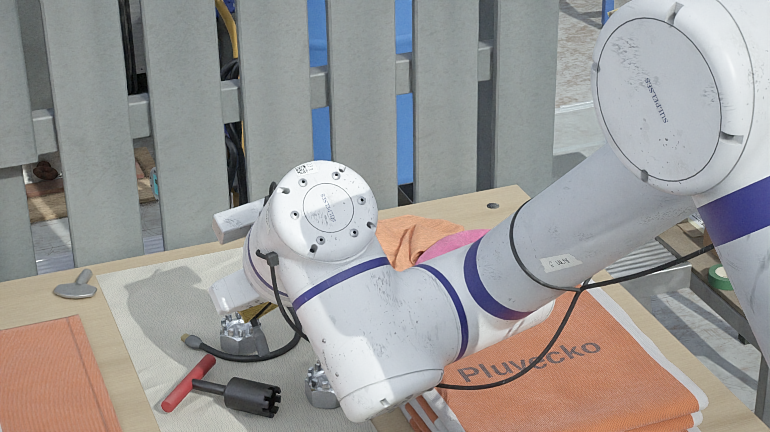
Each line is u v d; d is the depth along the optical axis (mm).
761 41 825
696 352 3162
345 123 1978
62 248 3615
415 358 1334
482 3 2075
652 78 855
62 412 1619
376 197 2047
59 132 1839
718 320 3274
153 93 1860
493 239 1338
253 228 1430
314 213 1341
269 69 1903
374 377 1323
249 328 1711
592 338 1633
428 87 2000
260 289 1457
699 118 834
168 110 1878
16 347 1736
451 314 1370
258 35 1877
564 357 1603
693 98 833
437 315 1362
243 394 1598
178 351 1729
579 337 1637
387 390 1320
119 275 1889
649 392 1534
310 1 2982
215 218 1523
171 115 1882
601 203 1186
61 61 1799
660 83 851
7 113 1803
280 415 1613
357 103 1971
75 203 1888
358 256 1347
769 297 853
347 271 1341
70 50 1797
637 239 1203
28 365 1702
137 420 1611
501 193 2077
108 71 1826
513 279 1317
